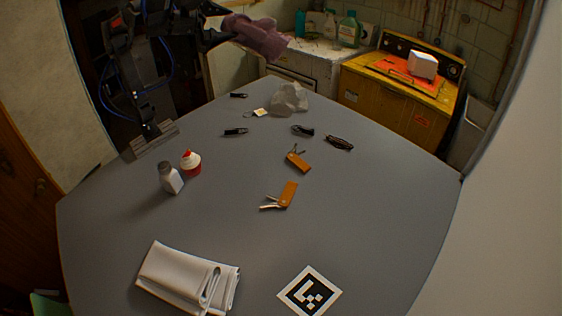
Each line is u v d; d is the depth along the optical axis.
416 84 1.025
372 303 0.377
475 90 1.182
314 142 0.736
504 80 0.938
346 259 0.459
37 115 0.591
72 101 0.777
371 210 0.548
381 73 1.108
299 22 1.485
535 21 0.196
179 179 0.590
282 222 0.534
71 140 0.838
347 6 1.606
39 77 0.537
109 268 0.404
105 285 0.368
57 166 0.778
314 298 0.398
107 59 4.369
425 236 0.477
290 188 0.593
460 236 0.360
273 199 0.575
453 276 0.272
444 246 0.427
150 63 1.444
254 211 0.557
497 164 0.331
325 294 0.403
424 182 0.604
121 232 0.487
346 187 0.605
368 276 0.424
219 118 0.842
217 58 1.476
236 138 0.755
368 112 1.240
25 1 0.297
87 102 0.872
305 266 0.452
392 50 1.372
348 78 1.213
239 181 0.625
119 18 0.364
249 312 0.376
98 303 0.326
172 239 0.490
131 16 0.313
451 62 1.093
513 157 0.254
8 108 0.417
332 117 0.835
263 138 0.753
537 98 0.195
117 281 0.384
